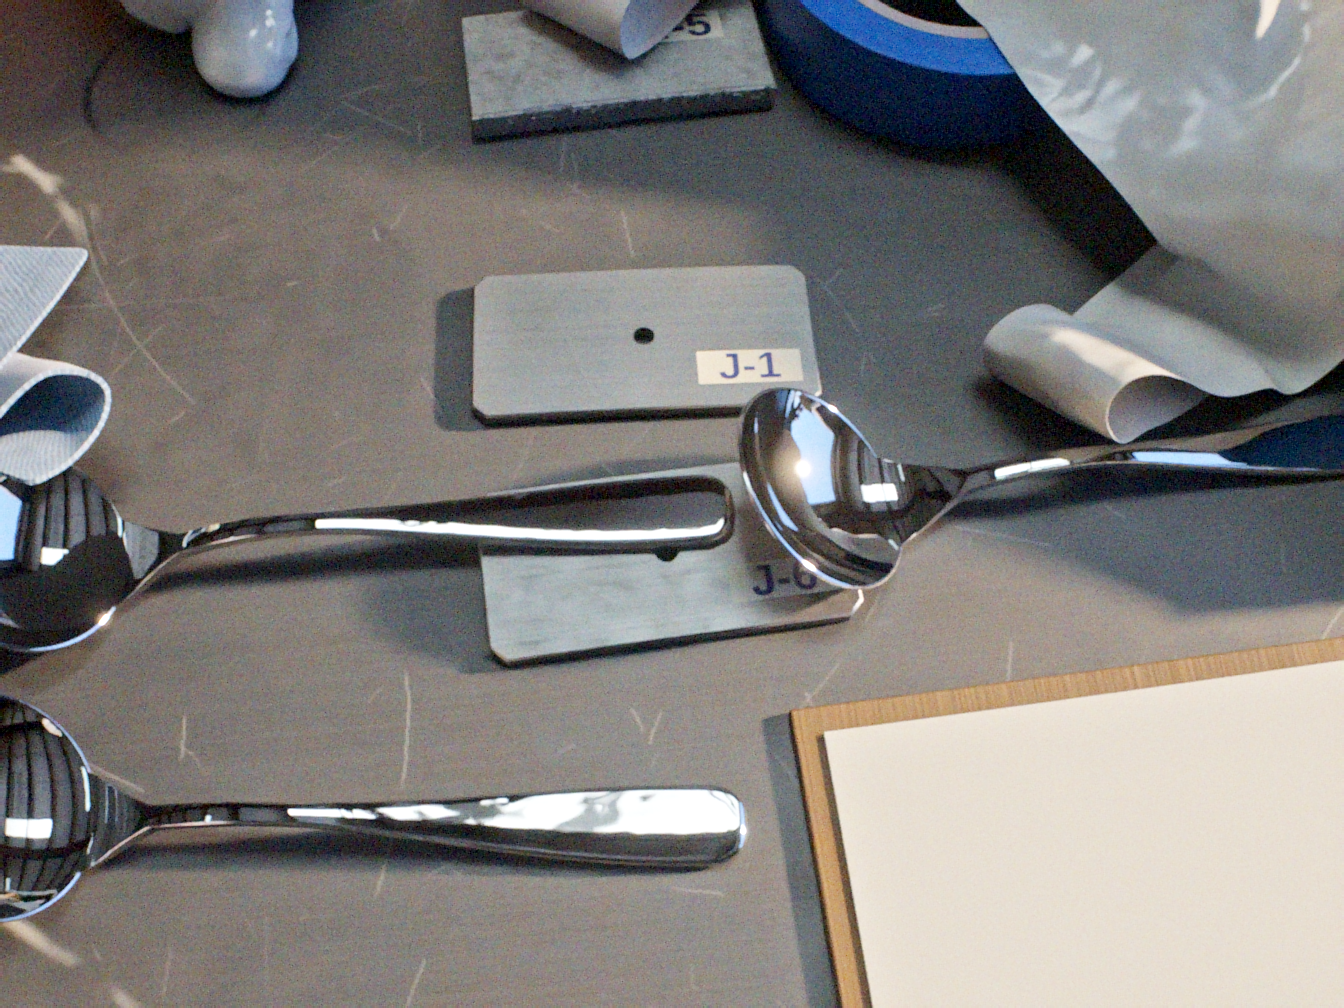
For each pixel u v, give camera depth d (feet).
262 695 1.136
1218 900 1.115
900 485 1.233
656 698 1.161
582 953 1.079
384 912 1.078
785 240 1.347
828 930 1.090
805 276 1.315
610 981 1.072
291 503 1.203
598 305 1.283
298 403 1.241
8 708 1.058
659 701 1.160
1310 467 1.275
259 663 1.146
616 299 1.287
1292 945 1.105
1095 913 1.104
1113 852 1.125
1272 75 1.272
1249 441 1.269
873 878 1.103
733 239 1.342
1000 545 1.238
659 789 1.114
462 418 1.246
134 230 1.304
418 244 1.316
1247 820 1.143
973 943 1.089
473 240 1.321
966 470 1.212
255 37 1.336
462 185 1.347
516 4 1.450
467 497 1.217
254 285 1.287
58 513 1.158
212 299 1.278
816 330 1.309
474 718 1.143
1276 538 1.264
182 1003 1.037
